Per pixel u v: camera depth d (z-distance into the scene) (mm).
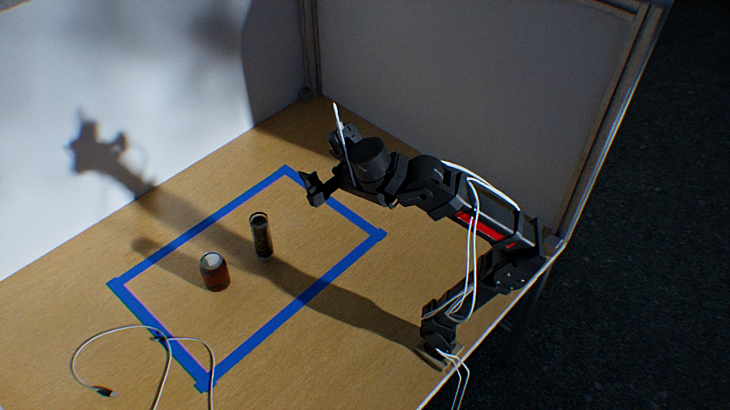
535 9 1223
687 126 2906
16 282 1458
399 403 1234
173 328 1363
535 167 1469
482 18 1331
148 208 1623
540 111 1360
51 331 1362
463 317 1154
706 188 2616
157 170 1652
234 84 1699
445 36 1439
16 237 1428
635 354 2069
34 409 1236
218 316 1383
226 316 1383
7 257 1439
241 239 1543
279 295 1422
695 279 2284
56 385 1271
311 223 1578
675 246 2395
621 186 2630
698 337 2113
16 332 1361
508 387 1990
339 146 935
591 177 1318
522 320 1803
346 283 1443
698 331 2129
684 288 2256
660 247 2392
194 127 1671
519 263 983
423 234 1548
